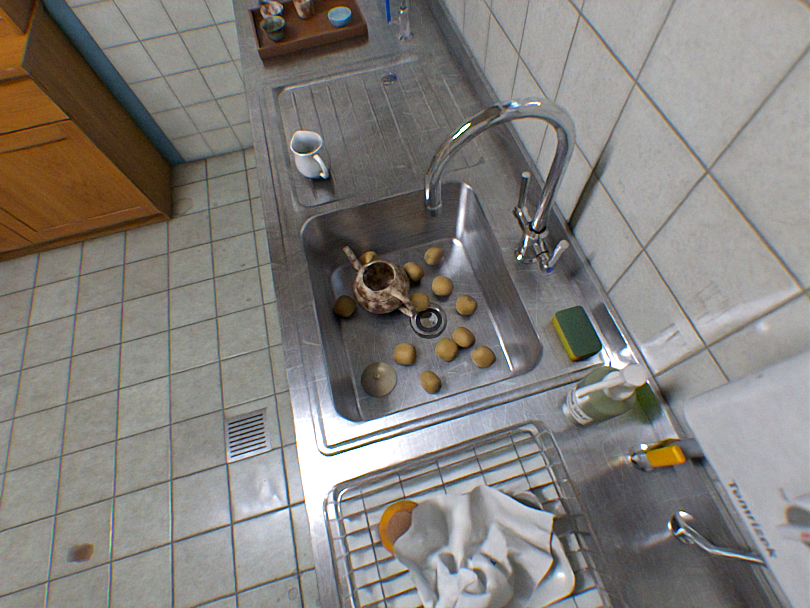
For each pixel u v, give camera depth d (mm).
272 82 1049
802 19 311
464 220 960
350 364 908
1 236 1767
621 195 579
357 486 604
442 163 499
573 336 679
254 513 1391
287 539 1352
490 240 832
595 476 615
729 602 541
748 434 342
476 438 545
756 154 374
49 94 1348
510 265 779
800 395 287
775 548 347
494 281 870
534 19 675
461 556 527
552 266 702
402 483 620
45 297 1812
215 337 1686
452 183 883
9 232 1751
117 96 1765
